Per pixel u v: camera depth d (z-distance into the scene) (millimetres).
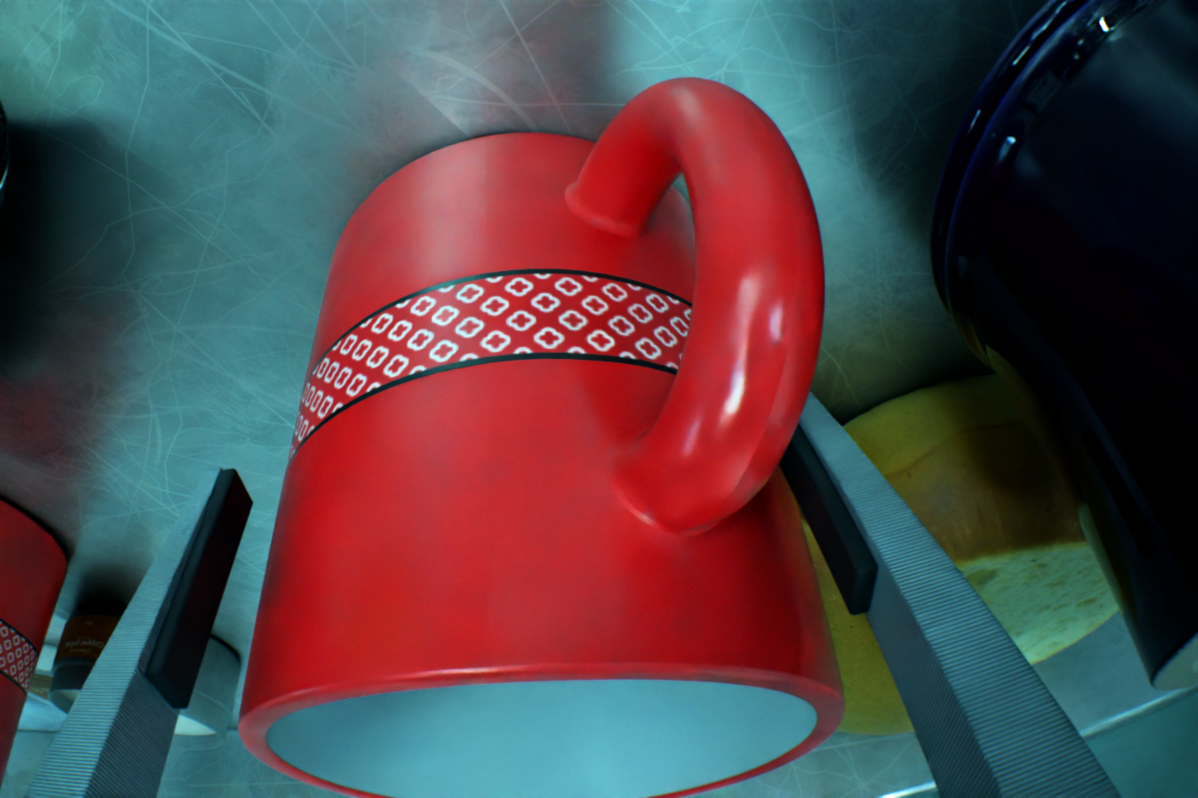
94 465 209
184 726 308
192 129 130
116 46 118
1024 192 86
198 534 81
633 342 90
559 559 68
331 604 73
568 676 61
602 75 120
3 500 228
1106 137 71
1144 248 64
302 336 166
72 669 267
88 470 212
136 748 59
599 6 111
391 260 112
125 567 257
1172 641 56
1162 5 66
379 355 97
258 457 200
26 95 125
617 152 96
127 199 141
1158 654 60
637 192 99
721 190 64
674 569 67
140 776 59
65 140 132
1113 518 70
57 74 122
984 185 94
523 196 111
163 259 152
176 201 142
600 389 83
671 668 60
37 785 52
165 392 183
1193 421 55
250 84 124
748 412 59
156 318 165
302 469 96
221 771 388
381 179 137
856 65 113
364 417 91
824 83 117
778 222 60
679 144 73
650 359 88
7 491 226
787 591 71
